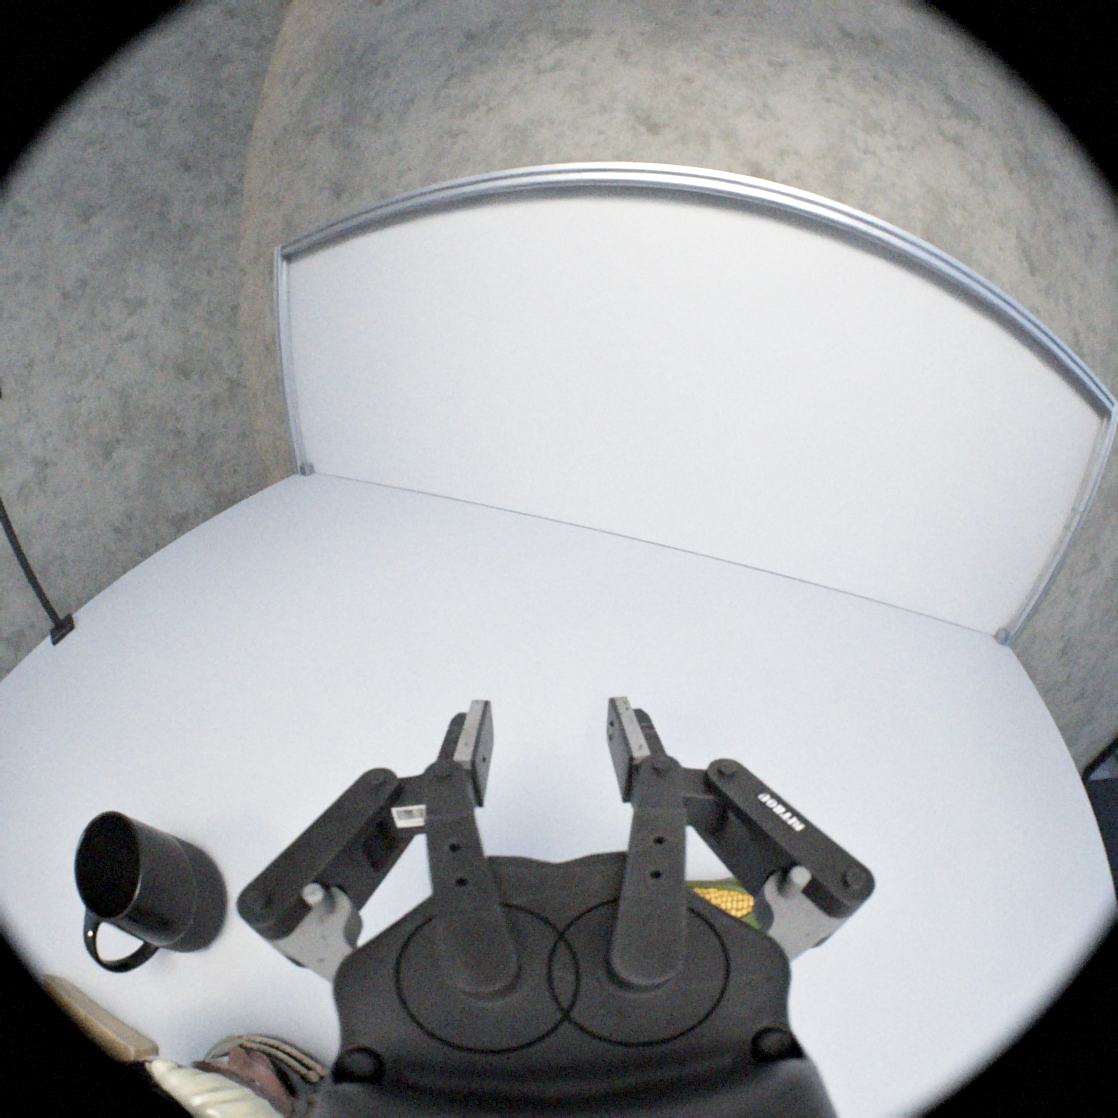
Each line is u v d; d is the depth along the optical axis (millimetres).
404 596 457
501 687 354
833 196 294
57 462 372
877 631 444
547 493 641
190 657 305
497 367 549
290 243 473
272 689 304
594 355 495
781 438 461
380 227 453
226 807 186
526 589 491
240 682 299
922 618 472
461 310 512
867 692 345
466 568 521
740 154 315
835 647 417
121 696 221
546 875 57
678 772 86
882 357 337
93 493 526
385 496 710
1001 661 353
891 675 364
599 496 612
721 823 81
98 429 492
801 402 423
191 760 206
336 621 404
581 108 338
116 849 76
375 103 368
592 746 304
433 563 525
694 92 259
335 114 387
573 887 54
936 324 268
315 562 500
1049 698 404
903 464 394
